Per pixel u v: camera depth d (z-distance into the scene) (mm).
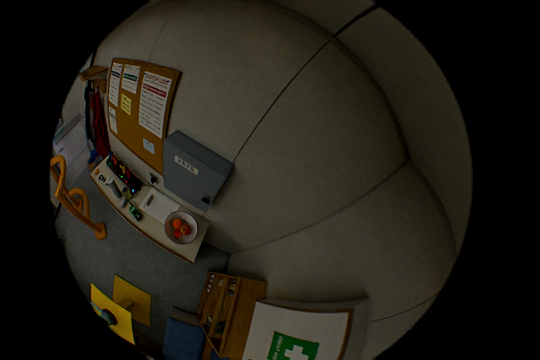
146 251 968
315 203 594
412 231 192
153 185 718
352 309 138
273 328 243
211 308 742
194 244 762
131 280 577
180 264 1163
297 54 217
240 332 359
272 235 913
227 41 204
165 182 558
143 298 524
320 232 640
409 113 139
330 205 587
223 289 742
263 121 380
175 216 747
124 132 458
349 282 317
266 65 256
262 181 555
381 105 235
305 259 609
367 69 177
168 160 443
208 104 358
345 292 296
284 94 310
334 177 471
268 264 847
